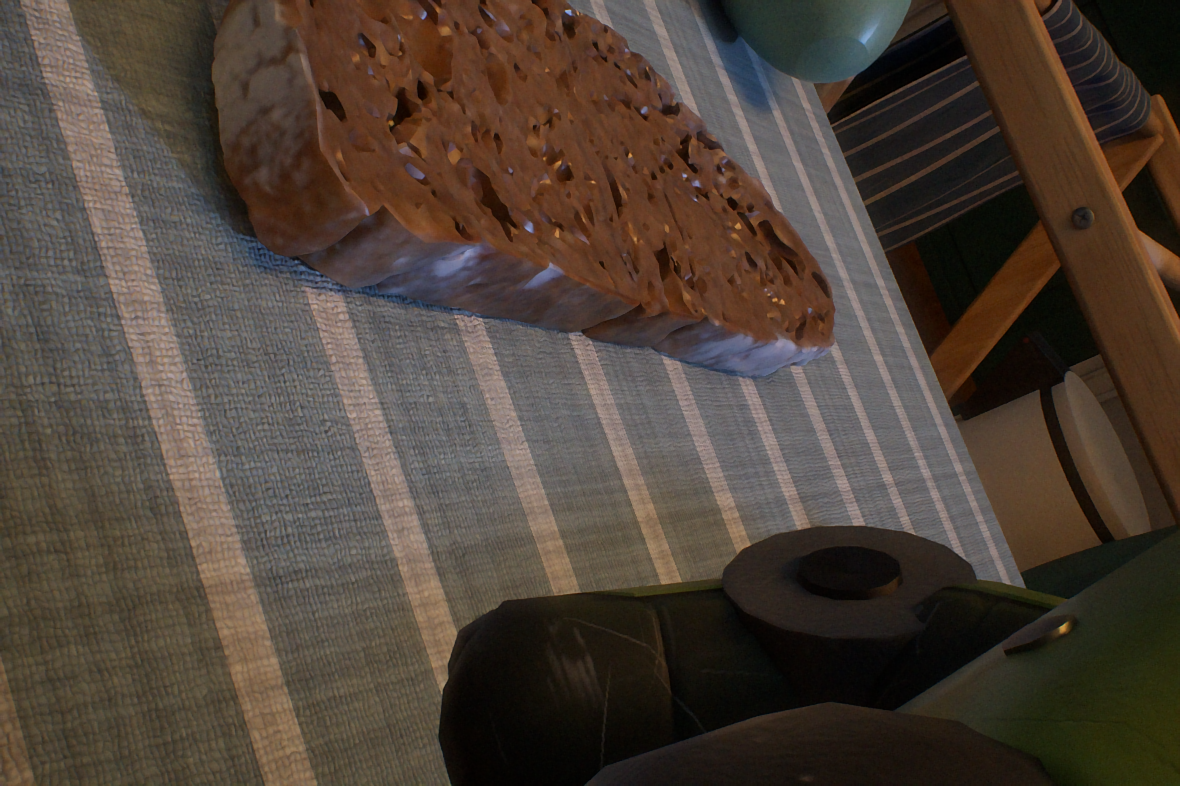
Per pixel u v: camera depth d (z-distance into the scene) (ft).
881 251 1.517
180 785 0.476
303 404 0.609
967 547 1.341
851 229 1.453
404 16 0.739
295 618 0.553
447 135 0.710
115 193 0.565
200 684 0.500
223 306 0.592
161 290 0.565
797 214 1.318
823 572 0.274
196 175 0.612
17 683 0.441
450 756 0.266
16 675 0.442
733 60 1.345
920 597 0.266
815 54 1.281
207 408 0.559
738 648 0.262
